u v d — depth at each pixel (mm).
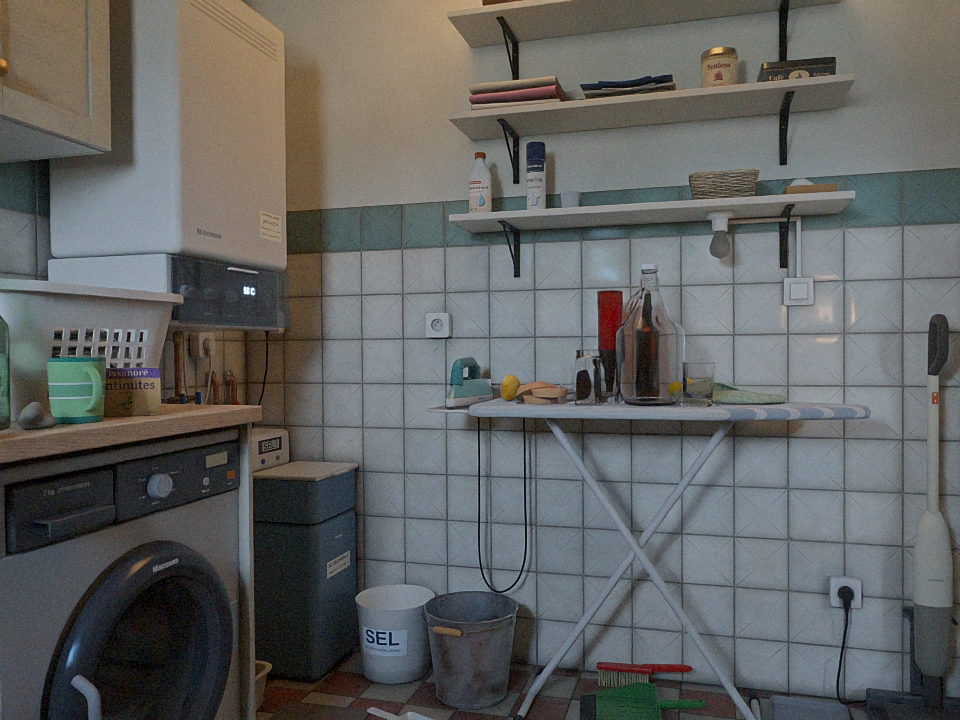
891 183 2144
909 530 2145
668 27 2305
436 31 2510
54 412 1265
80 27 1607
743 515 2268
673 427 2320
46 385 1342
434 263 2525
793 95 2045
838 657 2202
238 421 1580
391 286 2569
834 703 2127
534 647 2451
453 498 2520
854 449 2181
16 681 1125
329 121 2623
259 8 2691
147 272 1792
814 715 2098
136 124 1794
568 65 2391
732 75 2109
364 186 2590
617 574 2137
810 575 2219
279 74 2198
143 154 1790
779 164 2225
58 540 1206
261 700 2170
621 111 2187
